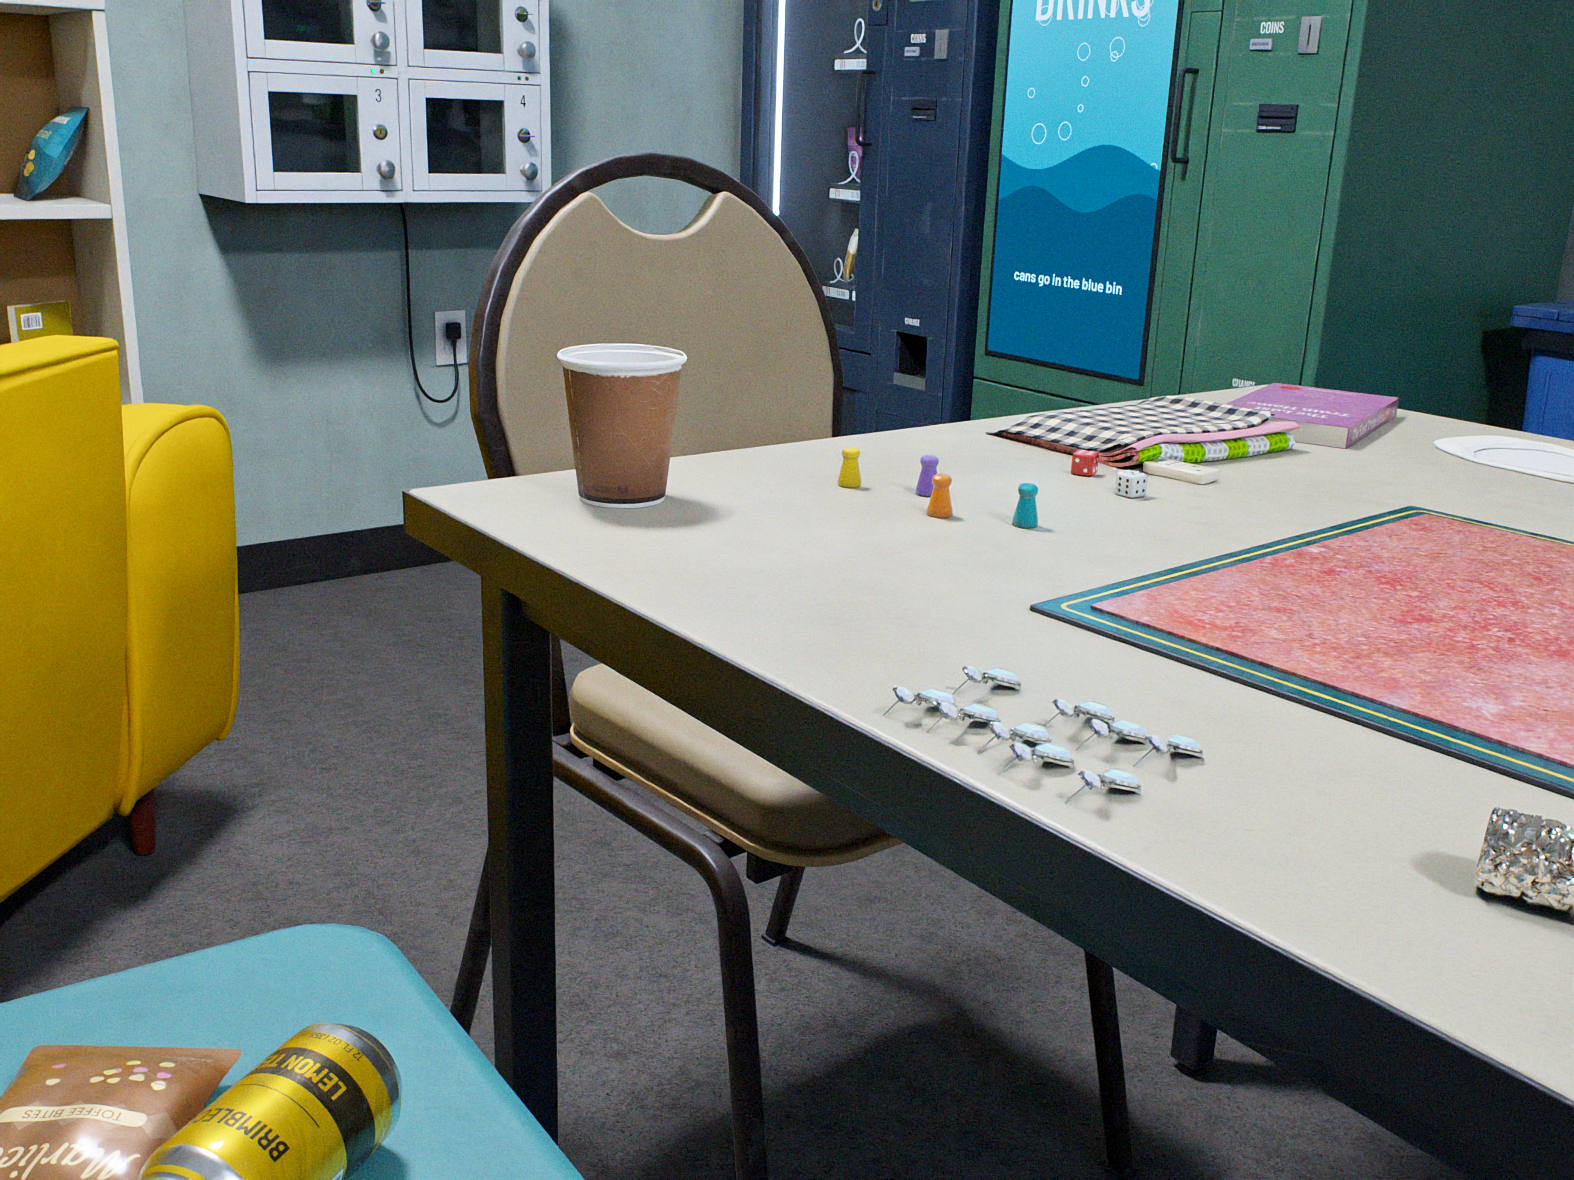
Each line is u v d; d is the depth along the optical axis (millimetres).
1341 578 813
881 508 946
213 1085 728
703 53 3398
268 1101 643
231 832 2073
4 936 1800
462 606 3044
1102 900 507
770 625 721
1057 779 561
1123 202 2570
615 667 855
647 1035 1650
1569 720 624
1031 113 2706
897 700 612
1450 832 530
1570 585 815
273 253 2939
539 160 2923
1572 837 470
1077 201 2651
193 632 1859
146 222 2786
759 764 1153
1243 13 2330
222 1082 758
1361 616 750
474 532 874
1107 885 504
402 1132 726
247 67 2559
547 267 1326
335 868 1986
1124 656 695
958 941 1862
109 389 1626
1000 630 725
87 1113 682
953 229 2921
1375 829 530
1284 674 670
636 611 737
